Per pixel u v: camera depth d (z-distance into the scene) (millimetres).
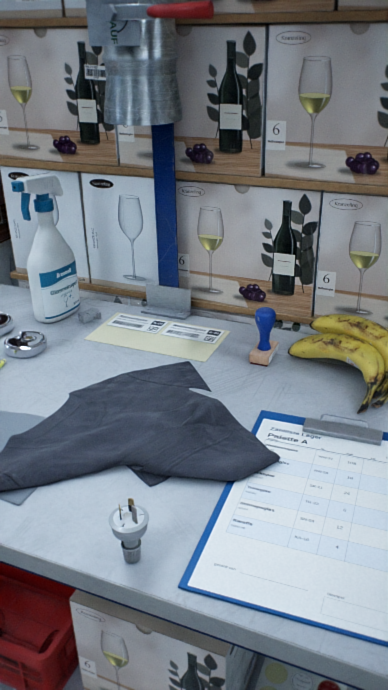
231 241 1096
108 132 1098
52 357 1021
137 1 816
